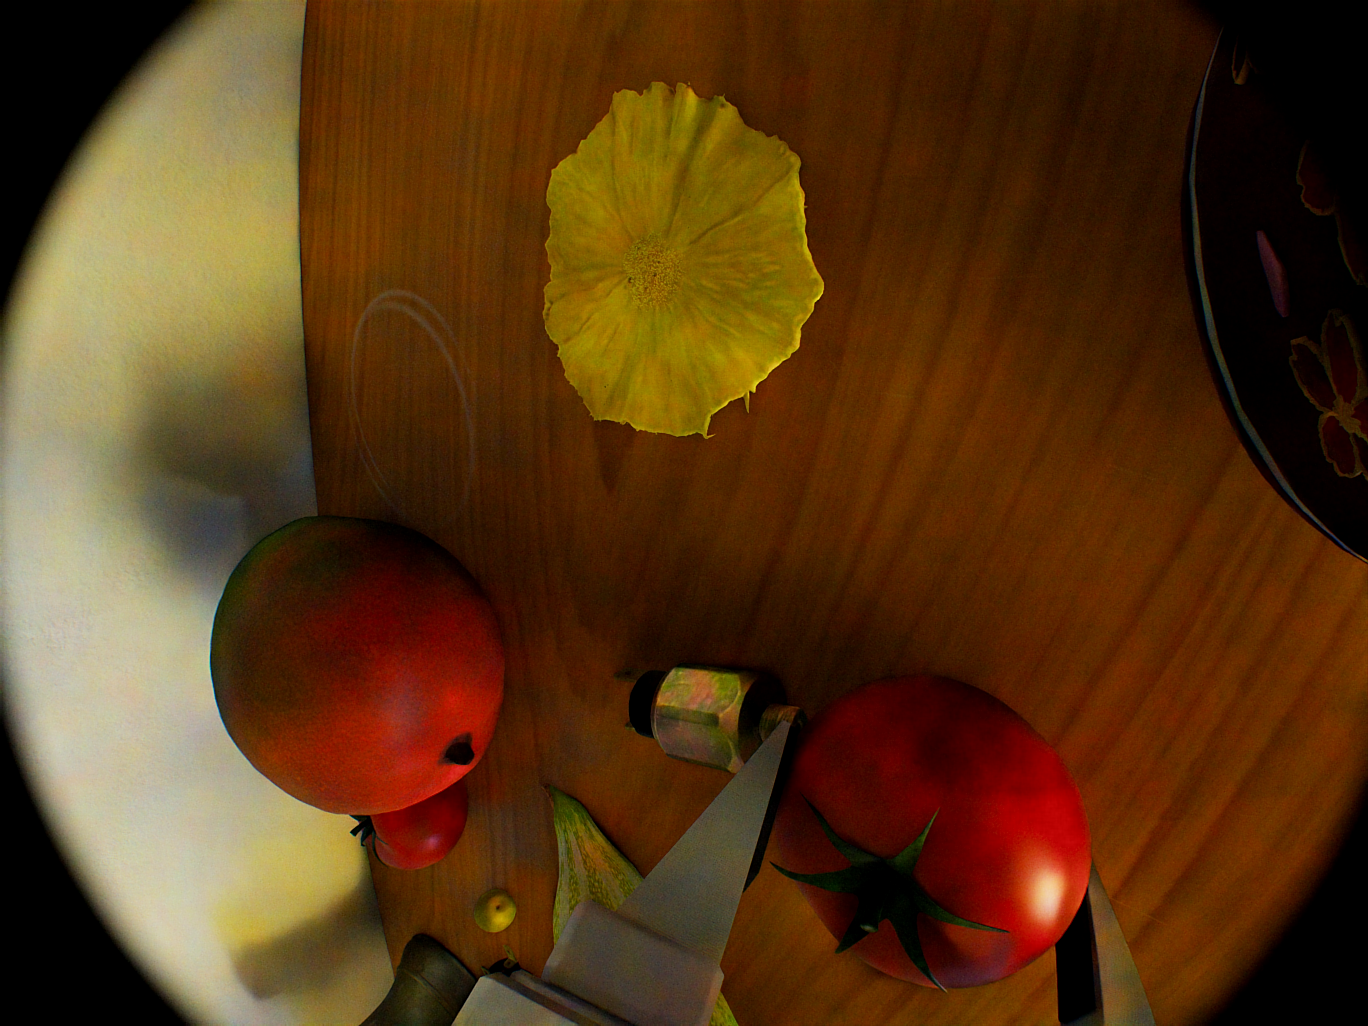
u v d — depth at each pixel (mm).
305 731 159
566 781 232
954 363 115
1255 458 70
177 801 289
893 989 167
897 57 104
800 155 119
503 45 153
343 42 191
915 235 112
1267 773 100
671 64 129
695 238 133
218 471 254
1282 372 53
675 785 195
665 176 133
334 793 169
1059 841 92
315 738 160
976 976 97
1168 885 115
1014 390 110
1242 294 57
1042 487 112
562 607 203
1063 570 113
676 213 134
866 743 104
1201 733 106
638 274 144
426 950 384
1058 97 92
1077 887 93
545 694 223
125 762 259
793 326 124
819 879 108
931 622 131
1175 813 112
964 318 111
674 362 145
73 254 178
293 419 273
